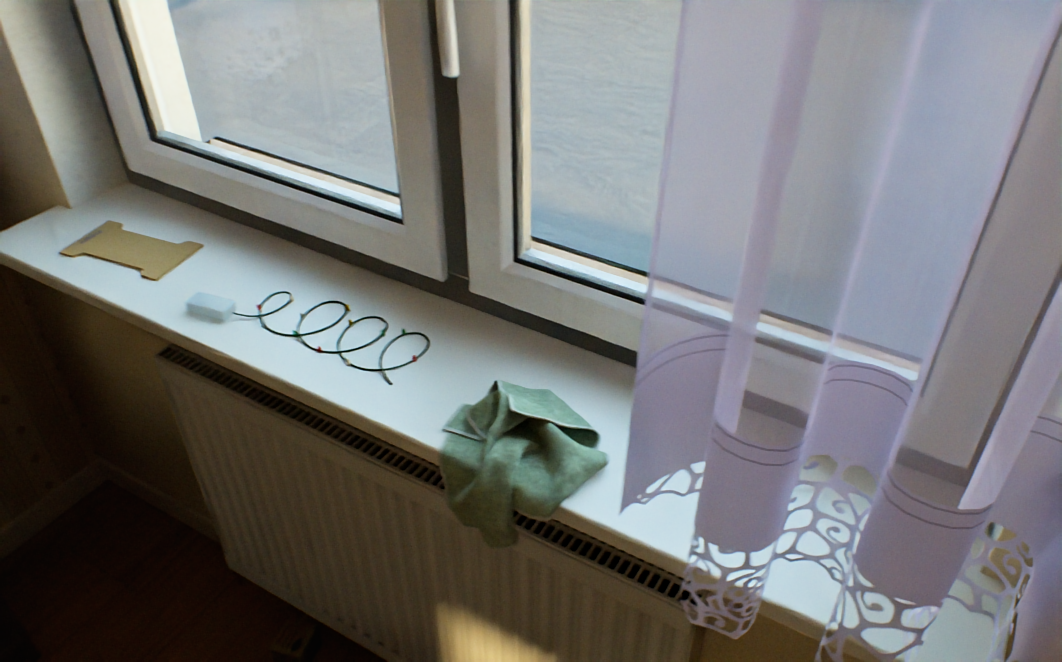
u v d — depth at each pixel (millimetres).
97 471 2117
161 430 1834
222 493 1597
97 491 2121
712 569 923
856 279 620
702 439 778
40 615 1847
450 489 1065
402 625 1513
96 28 1361
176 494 1991
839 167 466
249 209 1414
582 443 1066
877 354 662
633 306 1114
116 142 1541
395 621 1510
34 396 1906
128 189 1568
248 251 1408
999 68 515
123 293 1314
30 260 1383
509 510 1022
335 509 1395
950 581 609
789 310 529
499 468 1018
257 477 1478
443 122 1122
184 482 1927
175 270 1363
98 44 1381
